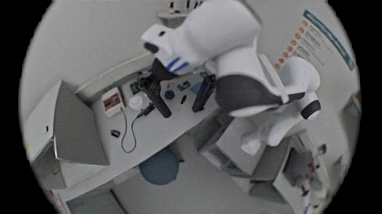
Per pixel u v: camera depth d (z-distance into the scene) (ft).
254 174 2.339
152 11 1.421
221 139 2.502
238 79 0.423
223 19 0.284
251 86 0.389
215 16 0.287
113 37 1.327
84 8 0.480
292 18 0.887
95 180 0.998
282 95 0.435
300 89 0.447
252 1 1.342
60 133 0.486
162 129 1.868
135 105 1.935
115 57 1.678
